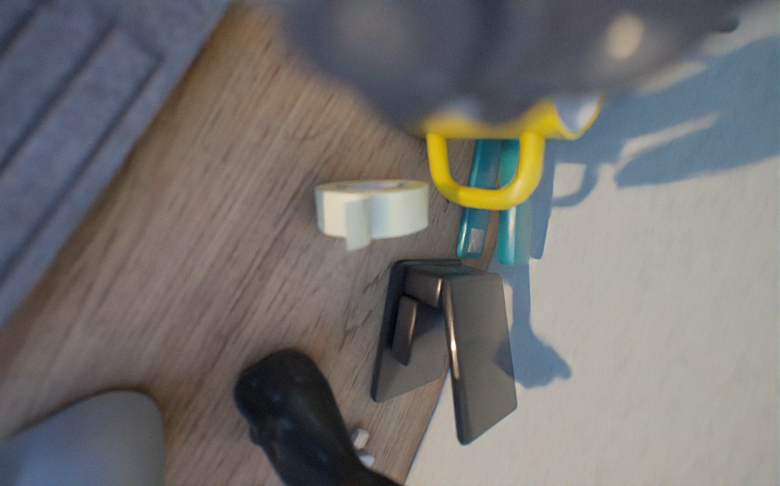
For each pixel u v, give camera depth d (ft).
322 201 0.479
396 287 0.717
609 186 0.904
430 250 0.811
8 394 0.354
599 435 0.720
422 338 0.707
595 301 0.821
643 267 0.785
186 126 0.416
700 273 0.717
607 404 0.731
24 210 0.248
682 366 0.680
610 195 0.894
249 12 0.441
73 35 0.248
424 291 0.684
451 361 0.619
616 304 0.791
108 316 0.399
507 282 0.985
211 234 0.461
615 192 0.889
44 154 0.250
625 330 0.761
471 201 0.567
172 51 0.290
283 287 0.555
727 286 0.684
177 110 0.407
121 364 0.417
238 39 0.438
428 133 0.637
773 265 0.656
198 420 0.498
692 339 0.686
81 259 0.372
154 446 0.374
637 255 0.802
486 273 0.752
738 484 0.583
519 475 0.783
